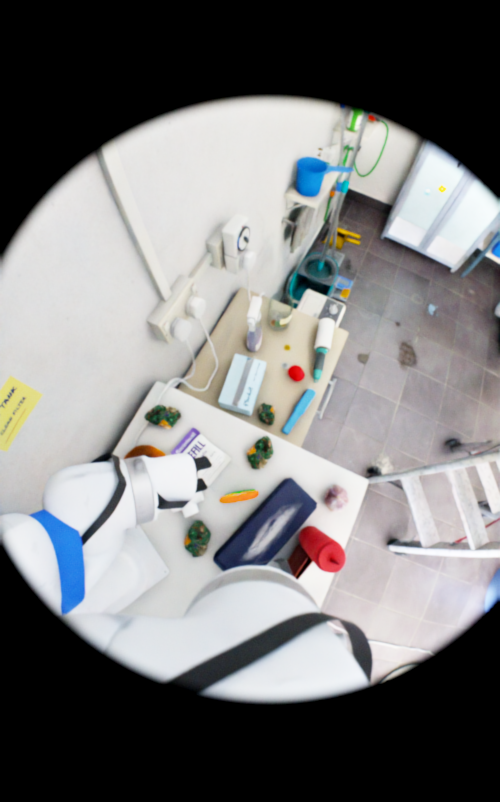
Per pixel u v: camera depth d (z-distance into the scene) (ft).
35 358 1.133
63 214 0.931
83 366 1.466
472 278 7.022
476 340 6.358
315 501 1.815
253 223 2.798
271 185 2.734
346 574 4.636
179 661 0.190
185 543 1.723
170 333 1.997
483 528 3.341
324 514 1.910
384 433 5.480
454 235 5.994
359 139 3.088
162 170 1.305
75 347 1.349
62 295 1.132
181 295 1.924
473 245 5.926
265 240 3.403
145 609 1.641
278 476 1.972
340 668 0.192
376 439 5.432
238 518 1.869
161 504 0.912
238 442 2.029
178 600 1.678
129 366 1.903
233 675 0.177
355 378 5.812
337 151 4.653
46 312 1.089
